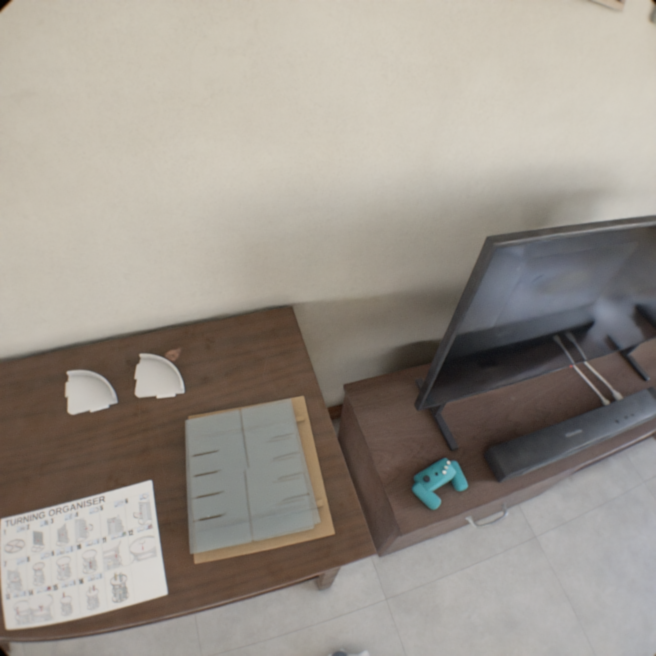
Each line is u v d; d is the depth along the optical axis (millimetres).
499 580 1251
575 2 633
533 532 1358
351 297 1087
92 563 600
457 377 972
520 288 753
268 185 759
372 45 618
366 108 701
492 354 936
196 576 605
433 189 890
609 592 1216
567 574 1262
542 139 868
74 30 472
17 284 736
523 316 842
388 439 1083
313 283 1000
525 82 745
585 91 796
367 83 666
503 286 729
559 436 1049
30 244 686
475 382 1032
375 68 649
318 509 687
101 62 517
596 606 1188
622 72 778
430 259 1068
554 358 1088
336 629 1143
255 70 597
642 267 854
